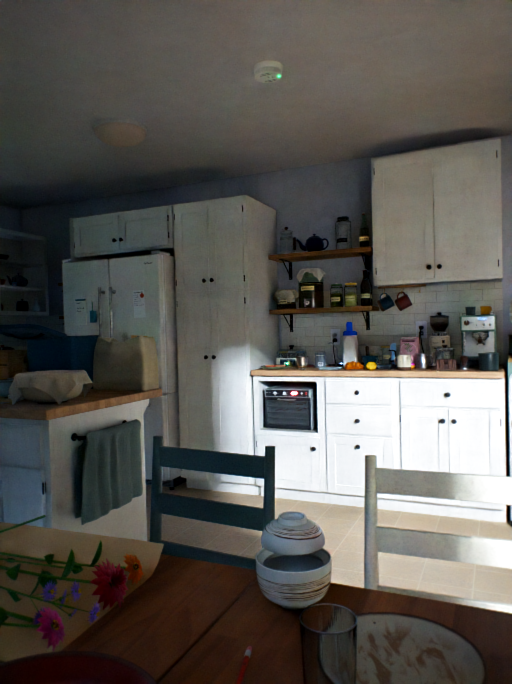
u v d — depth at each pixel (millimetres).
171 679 684
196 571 991
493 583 2513
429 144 3807
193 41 2382
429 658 698
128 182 4570
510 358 3263
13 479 2107
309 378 3674
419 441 3385
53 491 2068
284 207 4318
